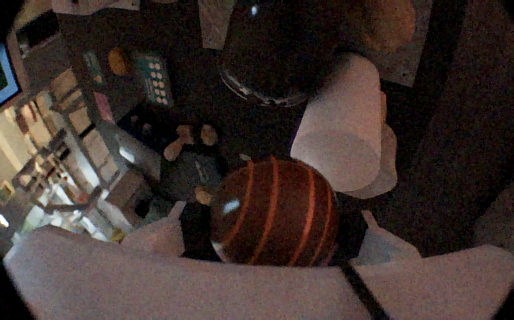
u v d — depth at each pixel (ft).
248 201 0.311
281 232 0.295
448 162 4.111
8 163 10.174
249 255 0.302
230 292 0.193
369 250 0.327
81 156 6.080
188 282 0.198
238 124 1.270
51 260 0.178
